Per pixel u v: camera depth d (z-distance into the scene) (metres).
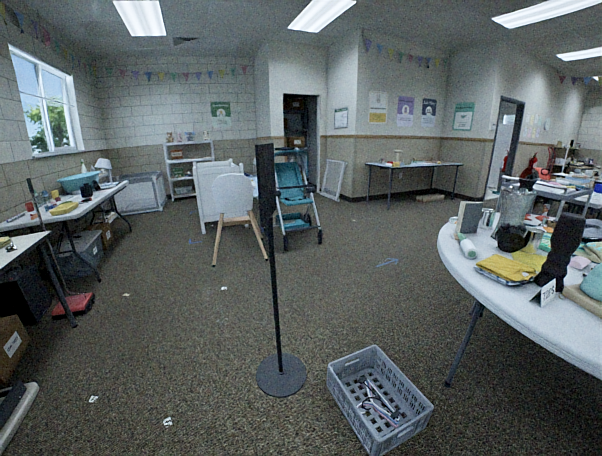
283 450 0.907
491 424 0.939
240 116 5.309
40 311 1.573
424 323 1.592
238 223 2.808
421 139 4.766
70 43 2.863
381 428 0.973
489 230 1.220
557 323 0.569
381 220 3.606
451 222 1.340
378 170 4.579
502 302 0.673
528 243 0.948
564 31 2.861
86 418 0.950
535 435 0.865
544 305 0.642
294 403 1.108
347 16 3.177
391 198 4.866
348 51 3.864
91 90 3.717
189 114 4.880
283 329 1.585
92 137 3.735
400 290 1.961
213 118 5.097
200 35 3.581
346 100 4.177
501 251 0.987
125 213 4.064
